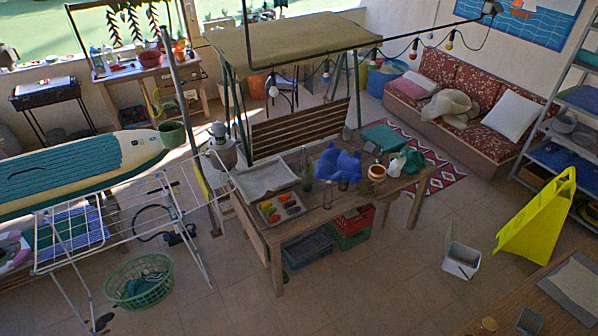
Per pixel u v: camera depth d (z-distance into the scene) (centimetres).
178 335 246.5
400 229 320.3
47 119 413.5
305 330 249.4
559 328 170.5
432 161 395.1
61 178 245.2
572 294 183.5
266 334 247.2
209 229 320.6
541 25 331.8
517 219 282.8
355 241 300.1
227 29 291.8
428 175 268.2
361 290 273.4
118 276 282.8
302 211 237.4
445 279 280.5
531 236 270.6
